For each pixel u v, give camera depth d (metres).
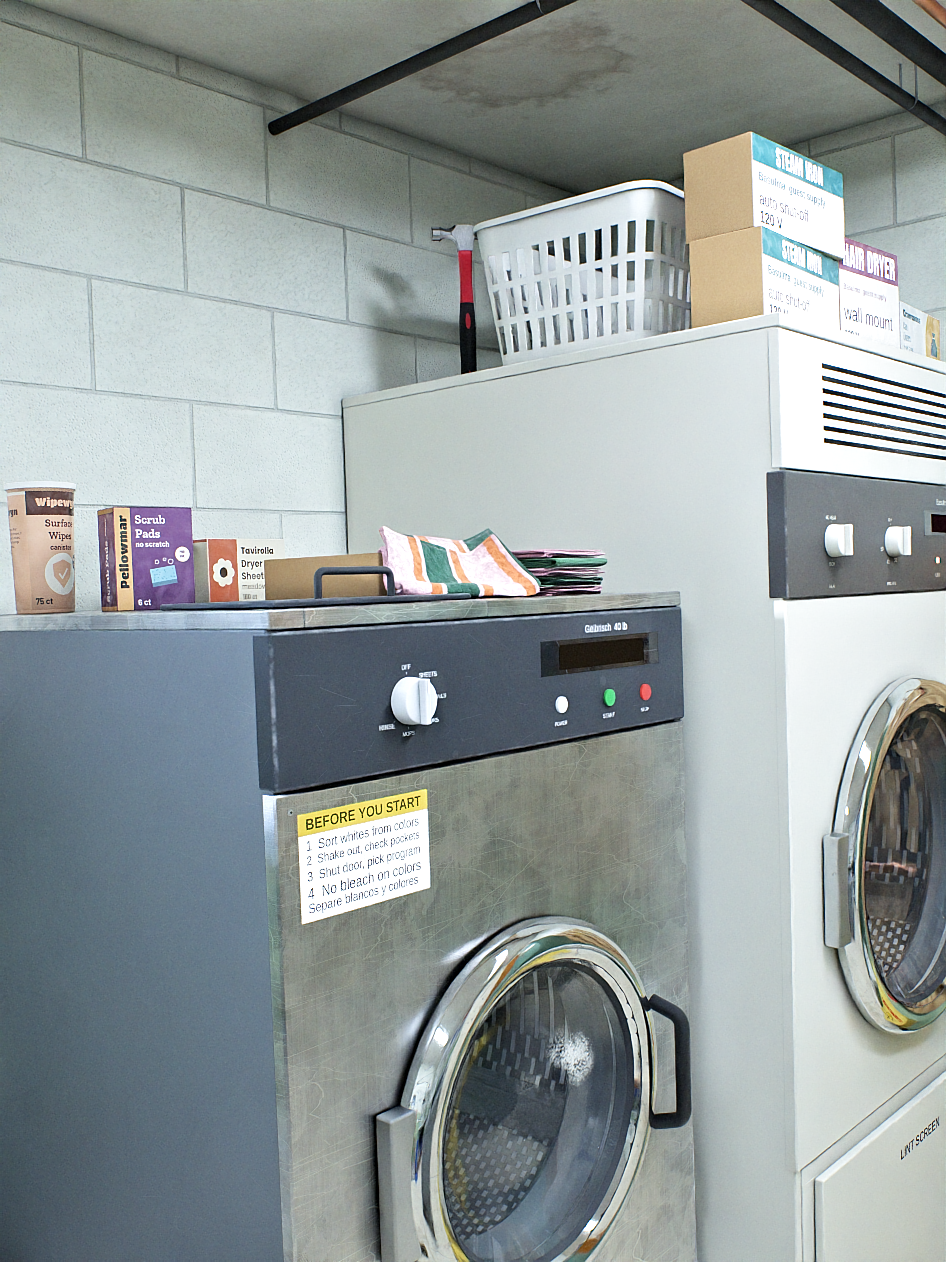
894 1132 2.111
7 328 1.976
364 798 1.385
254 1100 1.345
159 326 2.189
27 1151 1.730
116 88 2.121
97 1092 1.582
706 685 1.949
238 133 2.316
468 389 2.265
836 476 1.962
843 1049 1.996
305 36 2.158
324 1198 1.340
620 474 2.041
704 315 1.957
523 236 2.207
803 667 1.887
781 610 1.850
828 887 1.925
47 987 1.659
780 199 1.951
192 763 1.391
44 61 2.020
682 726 1.873
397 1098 1.424
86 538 2.083
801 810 1.883
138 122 2.154
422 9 2.072
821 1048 1.937
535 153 2.790
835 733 1.969
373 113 2.522
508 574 1.774
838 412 1.976
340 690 1.352
